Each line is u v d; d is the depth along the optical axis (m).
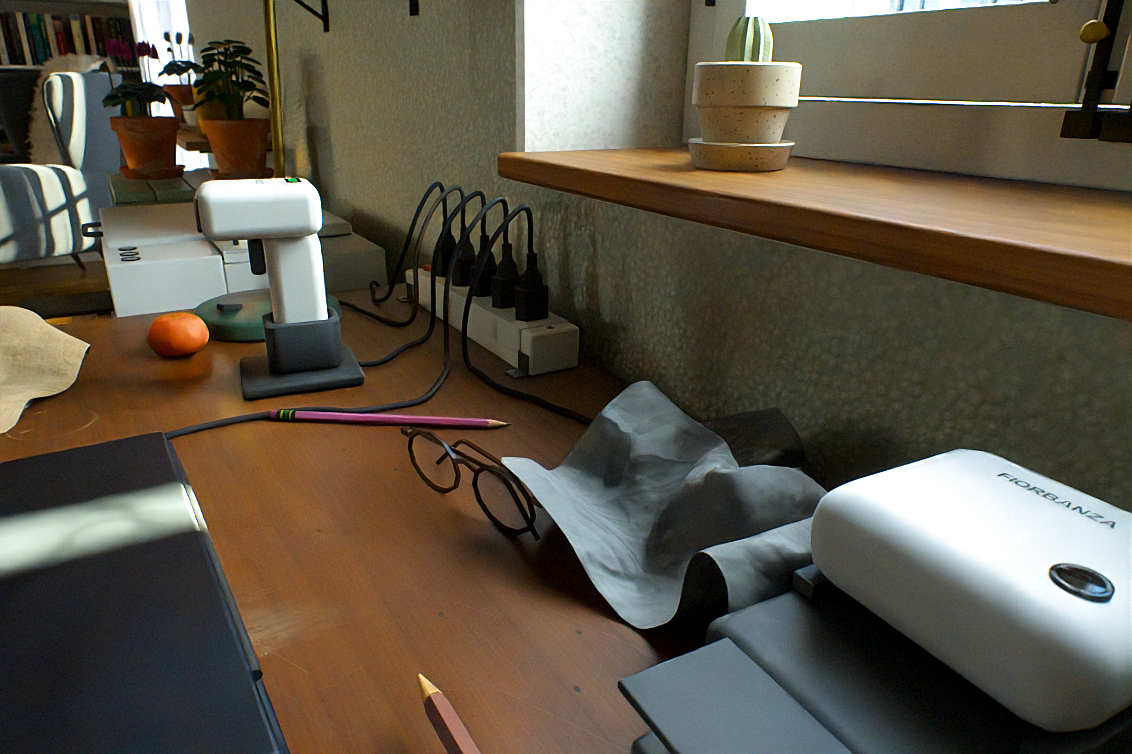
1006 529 0.270
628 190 0.614
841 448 0.509
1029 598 0.237
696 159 0.669
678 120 0.913
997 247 0.368
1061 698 0.226
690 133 0.905
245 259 0.974
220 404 0.620
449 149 0.977
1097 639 0.224
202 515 0.461
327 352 0.656
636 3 0.836
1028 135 0.581
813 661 0.279
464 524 0.455
